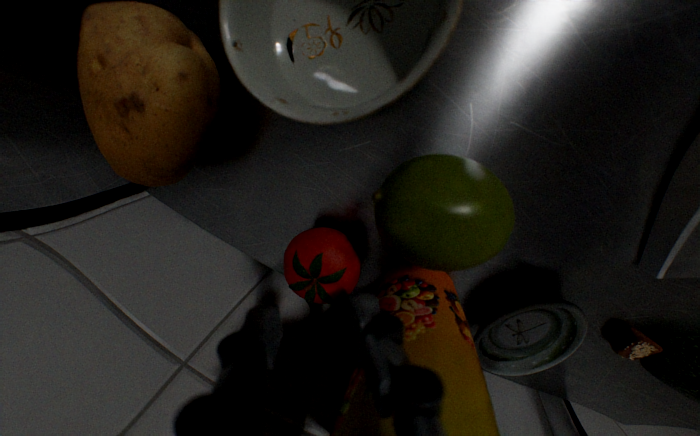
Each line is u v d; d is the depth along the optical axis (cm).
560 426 18.2
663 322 12.3
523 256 13.3
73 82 10.9
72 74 10.7
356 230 15.5
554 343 14.5
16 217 12.7
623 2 6.5
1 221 12.2
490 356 16.4
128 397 8.8
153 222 19.7
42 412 7.4
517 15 7.7
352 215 15.0
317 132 13.0
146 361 10.7
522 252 13.2
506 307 15.4
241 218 17.7
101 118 7.6
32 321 9.1
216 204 17.7
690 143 7.7
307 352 16.7
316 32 9.2
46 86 10.2
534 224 12.2
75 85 11.0
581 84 8.1
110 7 6.6
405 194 8.1
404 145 12.1
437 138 11.5
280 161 14.5
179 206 19.2
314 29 9.1
